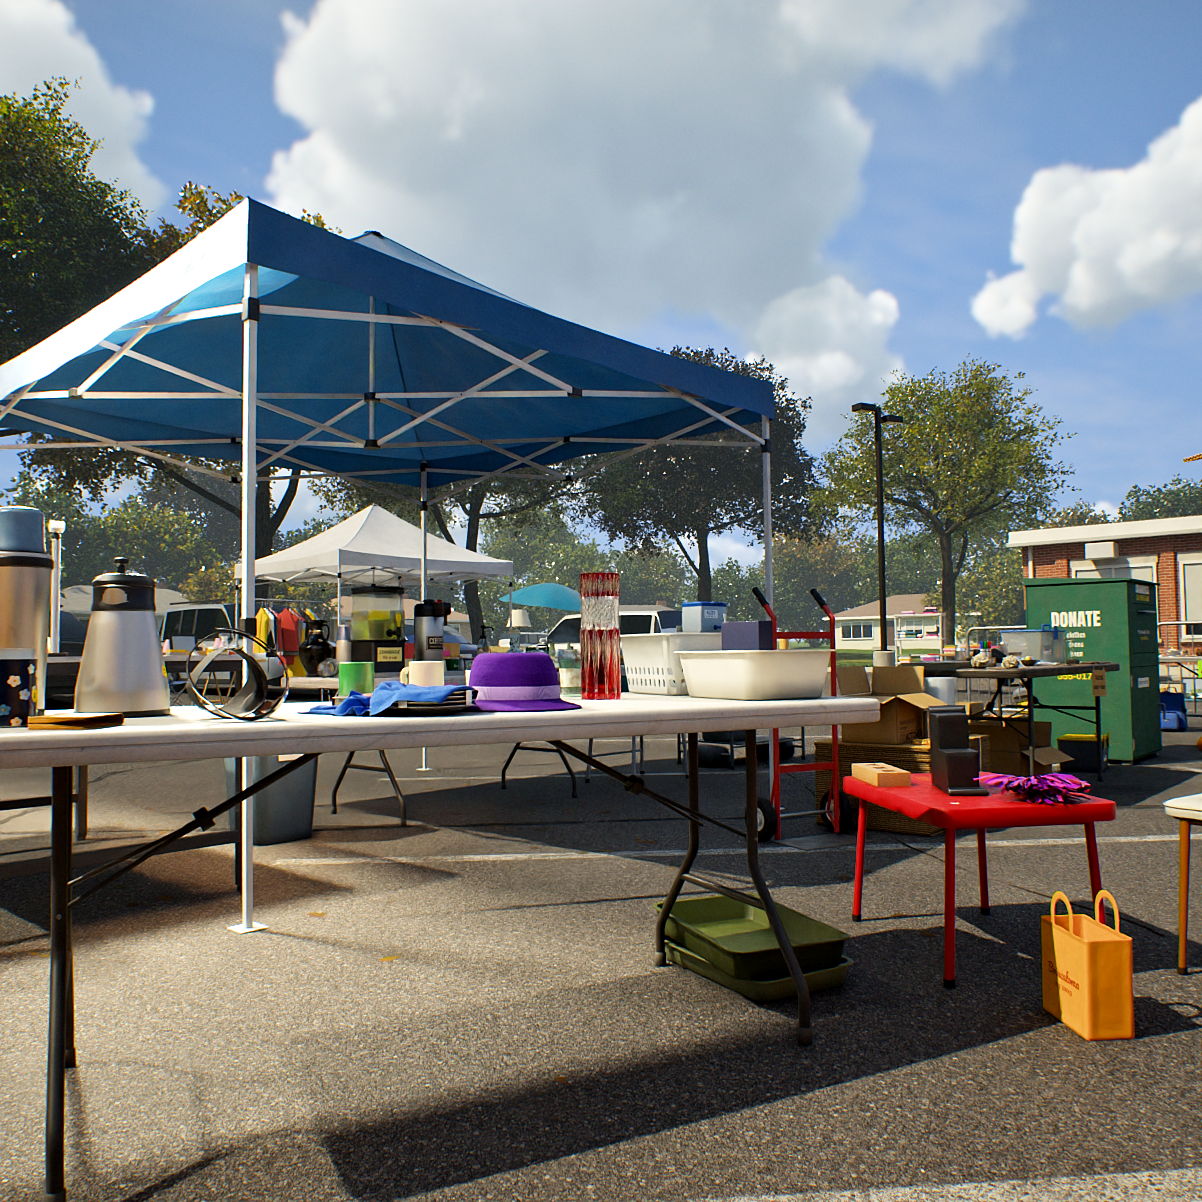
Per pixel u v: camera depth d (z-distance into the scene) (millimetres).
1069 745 6716
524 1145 1699
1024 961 2661
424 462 7434
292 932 3035
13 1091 1914
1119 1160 1609
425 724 1716
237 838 3567
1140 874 3648
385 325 5949
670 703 2133
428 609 5255
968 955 2723
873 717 2171
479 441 5856
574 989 2496
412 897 3466
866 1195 1524
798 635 4502
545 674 1951
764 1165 1621
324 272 3338
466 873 3836
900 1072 1973
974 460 37763
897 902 3312
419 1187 1565
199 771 7342
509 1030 2227
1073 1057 2026
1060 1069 1969
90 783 6682
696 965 2596
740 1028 2221
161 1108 1844
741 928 2802
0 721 1578
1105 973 2118
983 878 3136
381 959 2754
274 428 6404
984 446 38102
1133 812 5015
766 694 2195
